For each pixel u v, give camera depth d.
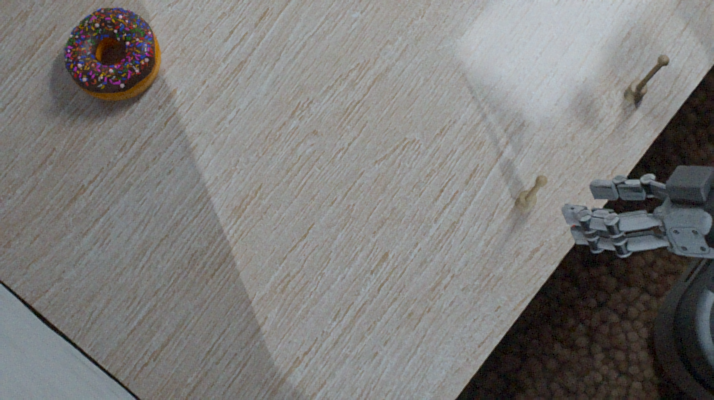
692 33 1.070
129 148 1.029
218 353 0.977
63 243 1.002
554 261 1.005
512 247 1.008
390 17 1.070
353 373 0.974
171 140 1.031
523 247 1.008
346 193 1.020
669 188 0.837
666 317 1.678
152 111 1.039
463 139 1.036
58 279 0.993
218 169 1.024
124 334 0.980
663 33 1.069
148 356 0.975
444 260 1.004
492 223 1.014
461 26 1.068
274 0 1.073
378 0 1.074
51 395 0.695
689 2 1.079
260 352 0.978
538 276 1.001
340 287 0.995
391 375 0.974
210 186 1.020
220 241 1.005
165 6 1.069
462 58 1.059
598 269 1.802
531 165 1.030
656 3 1.078
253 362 0.975
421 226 1.012
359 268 1.000
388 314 0.989
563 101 1.048
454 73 1.055
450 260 1.004
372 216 1.014
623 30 1.070
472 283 0.998
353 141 1.034
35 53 1.053
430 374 0.975
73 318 0.984
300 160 1.028
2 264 0.996
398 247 1.006
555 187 1.025
